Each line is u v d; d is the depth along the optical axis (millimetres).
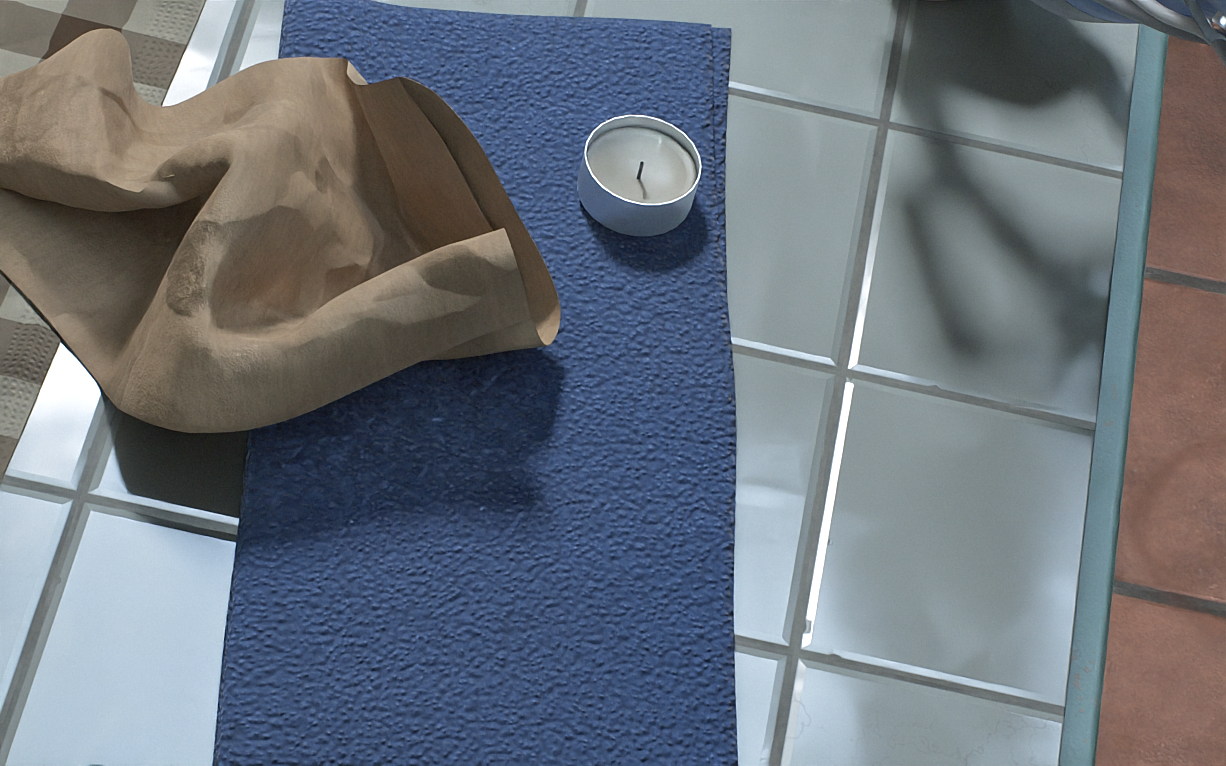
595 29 1157
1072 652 1034
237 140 1026
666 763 983
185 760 967
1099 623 1042
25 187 1064
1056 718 1011
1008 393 1085
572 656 1002
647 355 1074
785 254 1109
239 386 1003
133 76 1121
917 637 1023
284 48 1135
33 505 1014
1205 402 2056
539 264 1062
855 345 1089
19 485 1018
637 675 1000
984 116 1157
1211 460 2029
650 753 984
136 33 1133
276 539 1015
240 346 1002
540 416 1055
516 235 1060
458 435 1046
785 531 1041
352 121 1102
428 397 1054
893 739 1000
